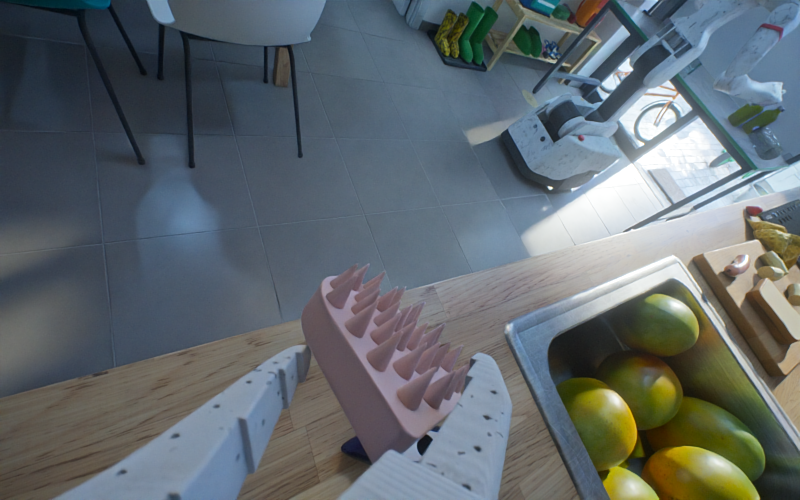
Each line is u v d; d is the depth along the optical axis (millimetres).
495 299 411
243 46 1673
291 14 979
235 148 1391
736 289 665
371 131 1792
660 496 492
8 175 1015
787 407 588
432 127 2040
